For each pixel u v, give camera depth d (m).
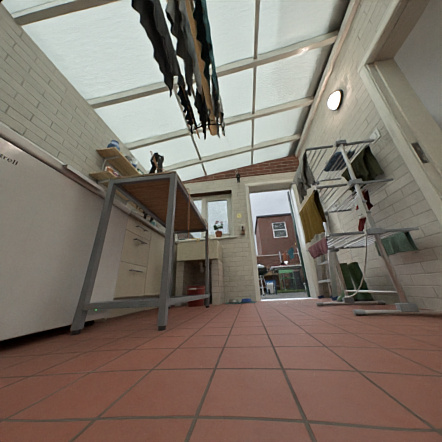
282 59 1.984
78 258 0.955
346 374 0.348
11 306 0.692
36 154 0.811
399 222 1.313
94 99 1.976
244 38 1.763
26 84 1.404
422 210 1.153
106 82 1.873
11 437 0.240
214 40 1.732
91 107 1.968
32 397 0.339
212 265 2.347
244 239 2.856
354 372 0.356
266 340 0.581
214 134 2.534
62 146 1.602
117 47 1.661
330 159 1.590
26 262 0.741
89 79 1.832
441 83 2.193
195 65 1.356
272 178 3.216
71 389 0.352
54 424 0.262
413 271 1.248
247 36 1.755
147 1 1.166
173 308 1.946
